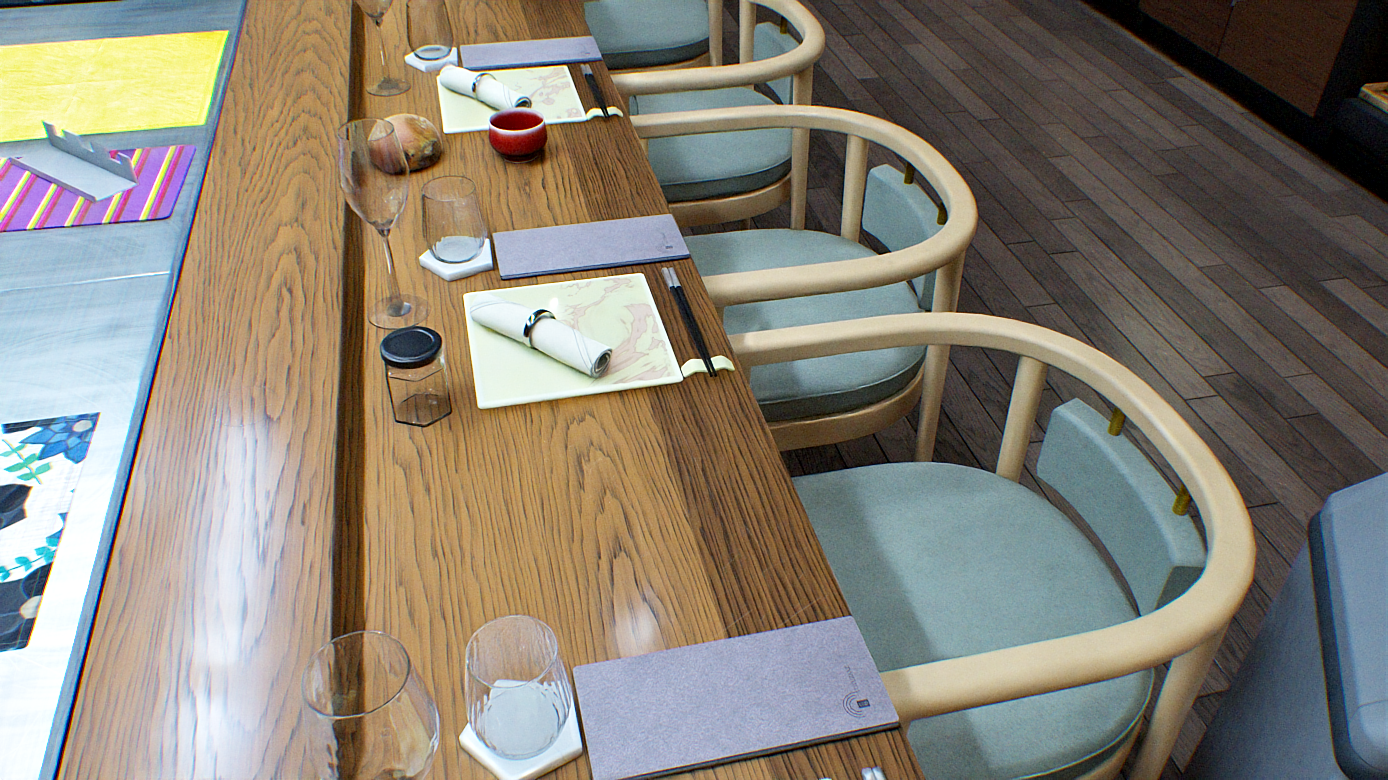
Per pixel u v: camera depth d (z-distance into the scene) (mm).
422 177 1506
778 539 972
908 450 2218
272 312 1163
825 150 3298
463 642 877
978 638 1276
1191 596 1038
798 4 2340
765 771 789
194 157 1666
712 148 2286
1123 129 3451
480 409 1110
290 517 922
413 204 1445
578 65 1831
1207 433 2273
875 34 4078
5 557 1013
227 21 2129
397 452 1056
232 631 826
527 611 903
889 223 1874
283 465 973
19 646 932
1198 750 1459
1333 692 1017
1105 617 1304
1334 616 1077
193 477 959
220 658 806
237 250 1262
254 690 784
